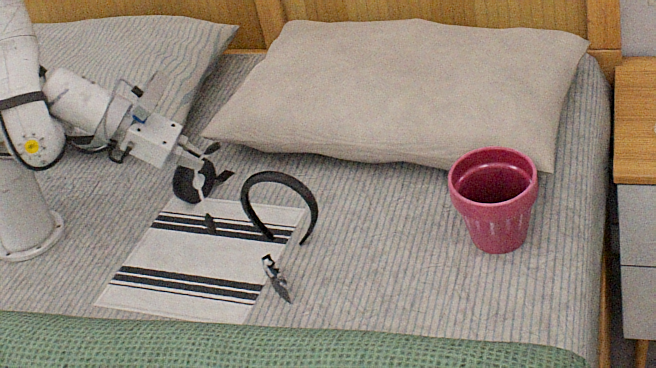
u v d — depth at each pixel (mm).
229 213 1667
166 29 2014
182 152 1493
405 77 1692
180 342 1330
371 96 1667
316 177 1718
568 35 1794
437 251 1502
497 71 1664
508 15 2048
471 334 1345
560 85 1683
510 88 1613
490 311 1377
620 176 1717
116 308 1504
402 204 1615
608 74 2040
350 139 1651
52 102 1444
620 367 2057
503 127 1572
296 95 1726
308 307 1441
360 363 1245
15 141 1389
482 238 1457
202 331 1346
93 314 1502
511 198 1527
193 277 1538
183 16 2101
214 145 1482
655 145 1772
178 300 1497
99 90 1470
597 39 2003
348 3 2130
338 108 1673
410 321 1384
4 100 1383
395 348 1250
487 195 1535
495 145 1549
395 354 1244
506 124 1576
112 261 1606
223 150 1839
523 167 1494
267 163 1779
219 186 1741
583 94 1817
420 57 1767
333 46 1836
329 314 1422
